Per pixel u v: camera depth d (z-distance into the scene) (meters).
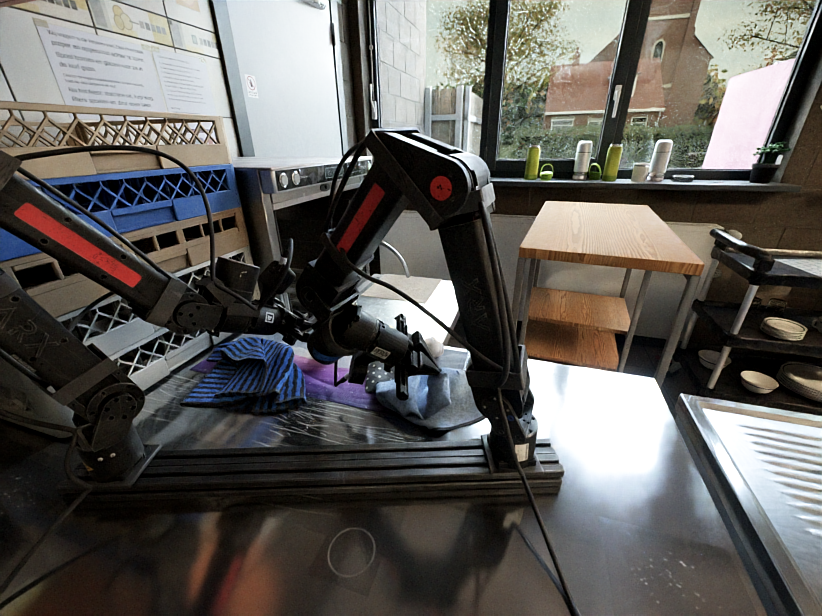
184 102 1.248
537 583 0.385
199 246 0.766
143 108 1.122
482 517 0.453
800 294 2.060
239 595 0.379
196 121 0.809
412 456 0.504
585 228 1.387
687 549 0.414
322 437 0.580
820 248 1.945
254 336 0.883
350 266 0.439
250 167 0.838
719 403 0.617
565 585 0.375
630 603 0.367
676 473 0.508
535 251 1.148
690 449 0.595
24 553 0.421
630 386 0.686
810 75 1.766
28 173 0.387
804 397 1.686
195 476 0.480
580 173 2.138
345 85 2.260
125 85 1.066
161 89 1.169
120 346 0.637
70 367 0.402
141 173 0.633
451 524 0.445
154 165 0.662
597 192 2.166
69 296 0.554
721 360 1.634
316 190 1.075
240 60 1.447
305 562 0.408
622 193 2.127
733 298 2.174
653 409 0.628
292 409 0.642
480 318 0.407
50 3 0.887
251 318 0.571
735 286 2.144
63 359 0.396
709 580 0.385
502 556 0.410
